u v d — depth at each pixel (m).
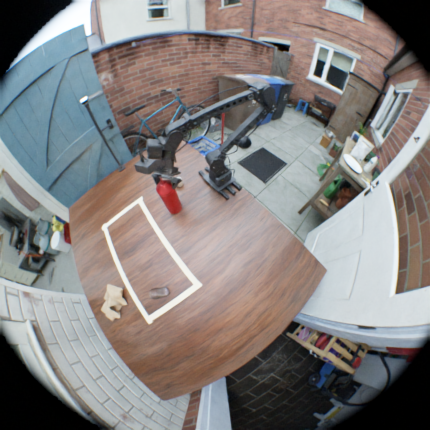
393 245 0.244
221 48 1.337
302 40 1.512
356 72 1.173
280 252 0.605
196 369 0.321
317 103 2.828
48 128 0.382
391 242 0.262
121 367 0.289
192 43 1.064
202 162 0.895
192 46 1.111
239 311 0.477
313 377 0.453
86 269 0.516
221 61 1.568
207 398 0.300
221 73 1.782
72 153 0.679
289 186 1.747
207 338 0.412
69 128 0.556
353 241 0.559
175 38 0.885
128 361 0.293
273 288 0.522
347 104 1.789
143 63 0.977
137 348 0.349
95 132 0.773
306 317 0.598
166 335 0.408
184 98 1.808
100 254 0.571
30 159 0.343
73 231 0.622
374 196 0.499
